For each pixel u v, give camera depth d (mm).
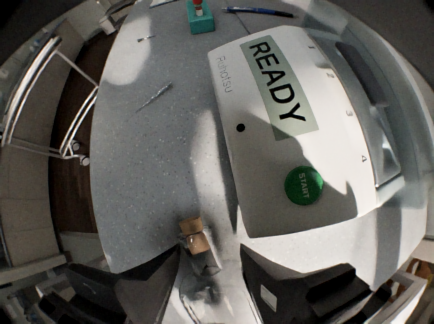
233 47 93
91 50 1411
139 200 128
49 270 651
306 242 116
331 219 64
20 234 393
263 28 151
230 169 129
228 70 93
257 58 84
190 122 136
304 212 71
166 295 65
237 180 88
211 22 139
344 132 63
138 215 126
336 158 65
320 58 70
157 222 125
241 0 170
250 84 86
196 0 105
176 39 157
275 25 153
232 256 118
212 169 129
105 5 906
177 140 134
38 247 577
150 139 136
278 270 63
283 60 77
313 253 114
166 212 126
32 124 734
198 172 129
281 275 58
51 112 1035
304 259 114
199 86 142
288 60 76
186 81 143
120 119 141
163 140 135
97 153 137
